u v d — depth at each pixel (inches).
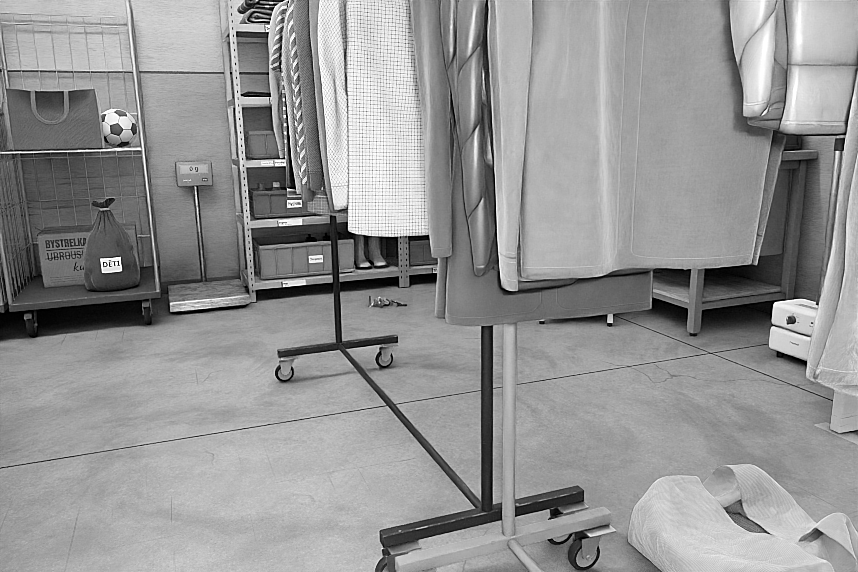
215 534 70.45
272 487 79.62
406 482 80.18
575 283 47.49
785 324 117.61
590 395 105.27
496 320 45.69
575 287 47.55
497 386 109.68
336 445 90.02
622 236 39.38
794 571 53.48
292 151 86.34
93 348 133.38
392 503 75.71
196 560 66.20
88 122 139.39
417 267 182.29
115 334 142.57
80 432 95.46
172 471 83.86
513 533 59.59
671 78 38.44
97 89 163.88
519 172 33.82
